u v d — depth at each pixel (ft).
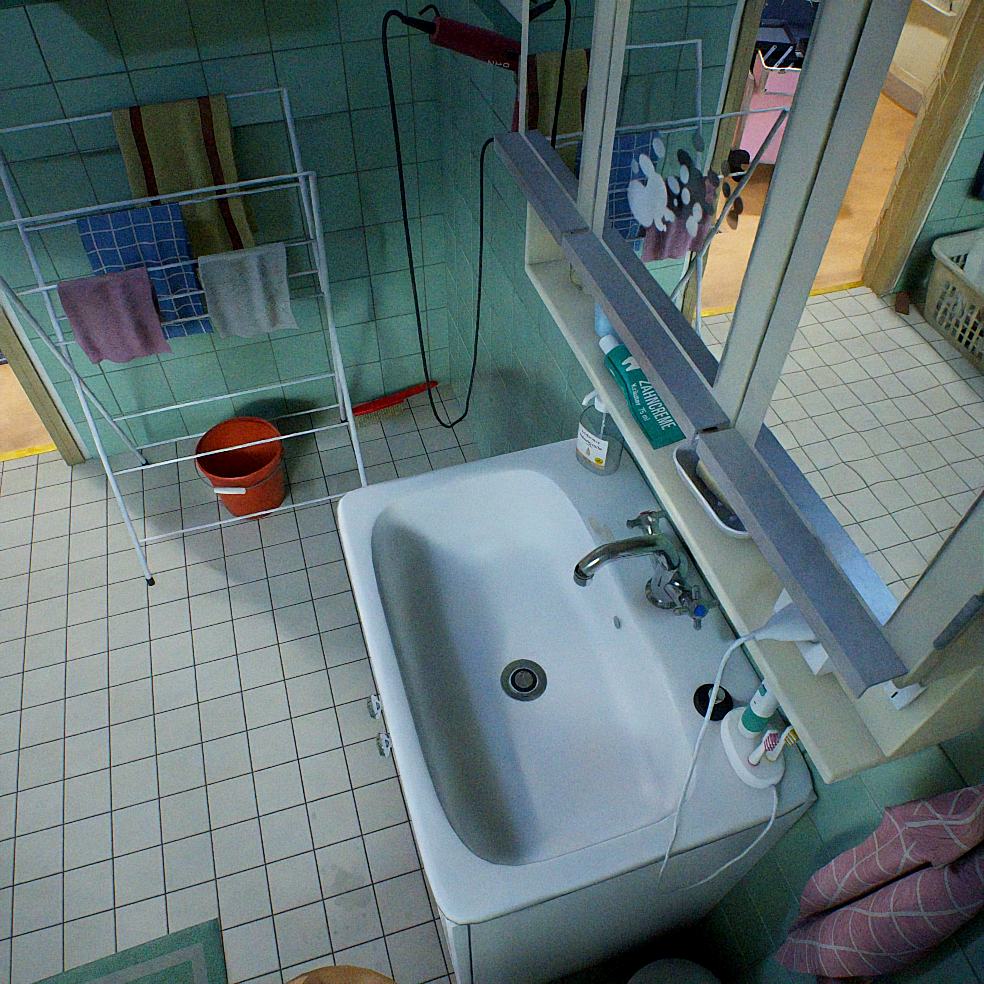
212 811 5.531
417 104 6.128
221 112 5.388
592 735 3.536
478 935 2.923
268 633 6.473
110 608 6.605
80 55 5.149
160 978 4.825
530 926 3.100
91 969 4.845
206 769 5.727
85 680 6.171
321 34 5.536
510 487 4.037
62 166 5.634
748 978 4.085
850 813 2.799
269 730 5.931
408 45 5.778
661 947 5.002
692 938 4.841
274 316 5.567
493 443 7.080
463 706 3.620
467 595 4.007
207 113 5.366
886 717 1.946
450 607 3.962
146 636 6.438
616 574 3.561
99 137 5.571
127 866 5.275
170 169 5.551
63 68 5.172
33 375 6.796
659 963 4.185
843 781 2.800
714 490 2.494
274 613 6.596
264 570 6.876
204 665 6.275
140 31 5.161
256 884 5.221
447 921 3.039
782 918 3.533
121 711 6.009
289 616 6.579
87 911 5.082
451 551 4.115
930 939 2.244
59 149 5.542
